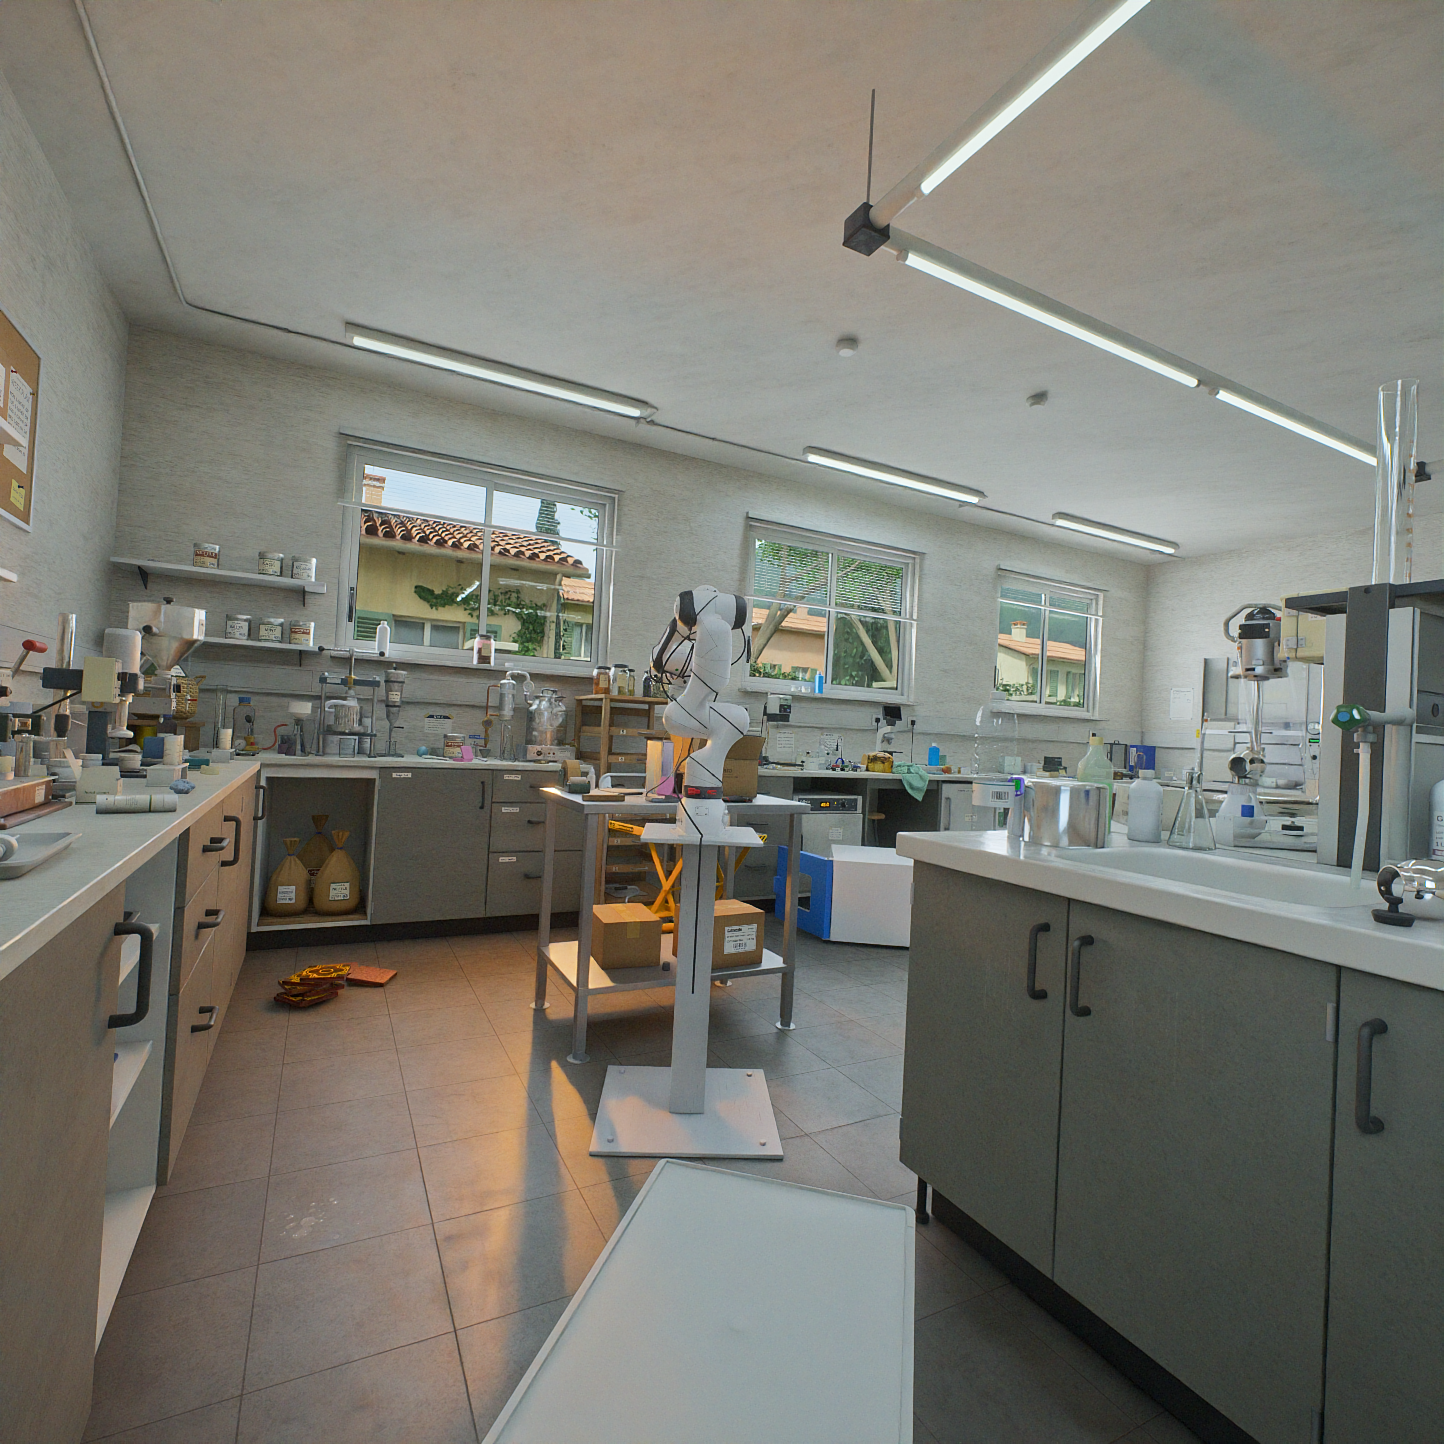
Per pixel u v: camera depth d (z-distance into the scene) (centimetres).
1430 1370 93.8
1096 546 701.7
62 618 215.9
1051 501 581.8
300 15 208.5
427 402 446.9
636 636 508.8
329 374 423.1
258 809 347.7
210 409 397.6
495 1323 141.0
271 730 411.7
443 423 451.1
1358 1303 100.5
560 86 227.2
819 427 466.1
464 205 281.9
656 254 305.1
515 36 211.5
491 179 267.7
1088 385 395.1
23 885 86.3
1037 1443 122.3
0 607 254.0
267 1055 245.6
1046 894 146.9
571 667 493.0
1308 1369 105.1
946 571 636.6
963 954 164.8
